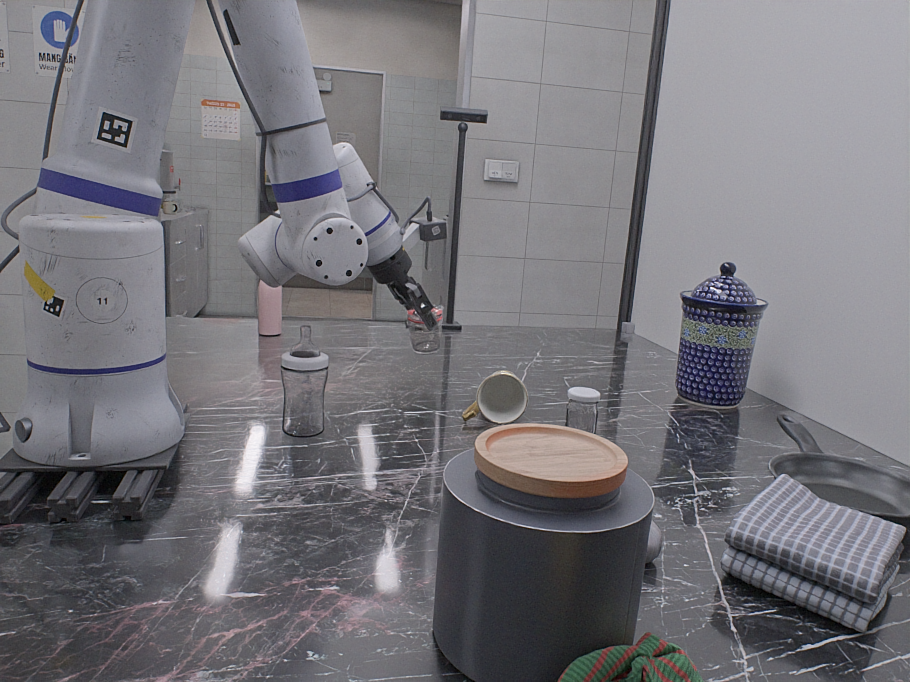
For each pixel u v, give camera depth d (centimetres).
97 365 80.8
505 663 53.7
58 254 77.2
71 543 71.5
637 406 132.7
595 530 51.1
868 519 76.6
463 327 194.3
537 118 239.7
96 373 80.9
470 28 228.6
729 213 159.4
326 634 60.3
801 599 67.9
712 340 131.3
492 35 230.7
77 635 57.8
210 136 563.9
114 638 57.8
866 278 120.1
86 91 91.7
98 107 91.7
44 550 69.9
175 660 55.8
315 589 66.8
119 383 82.6
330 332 176.3
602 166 247.7
